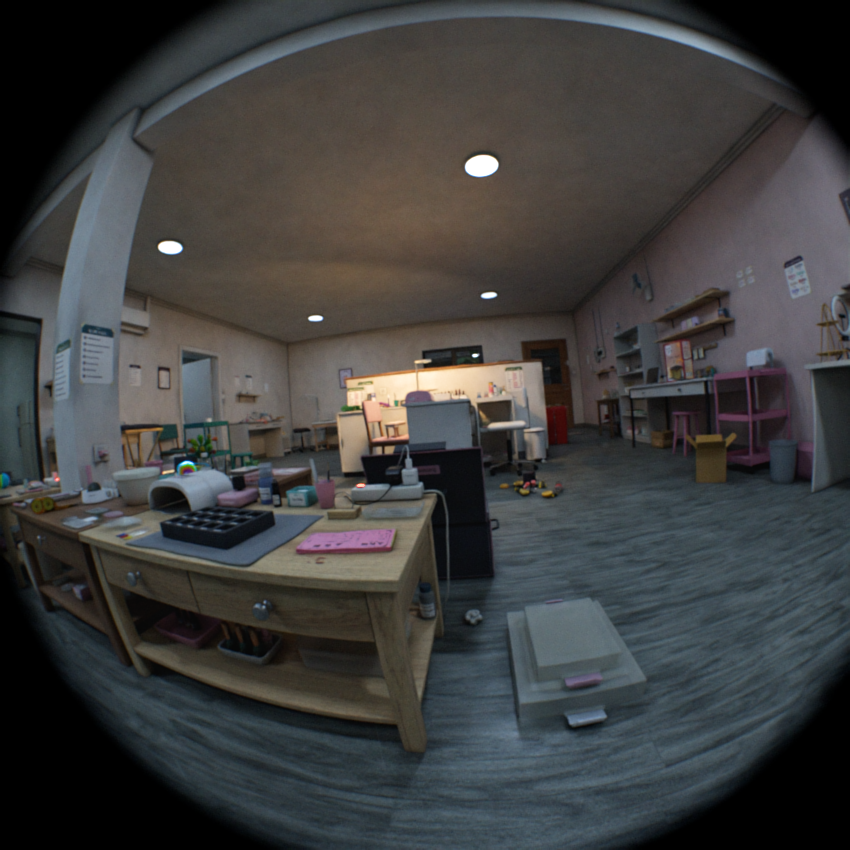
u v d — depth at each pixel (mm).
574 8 834
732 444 2634
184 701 480
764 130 1330
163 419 3906
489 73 1430
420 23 895
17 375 2661
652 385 3245
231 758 361
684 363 2807
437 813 309
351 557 514
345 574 451
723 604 731
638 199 2834
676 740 362
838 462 1221
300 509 823
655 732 402
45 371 1954
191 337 4565
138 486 804
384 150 2120
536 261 4591
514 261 4571
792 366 1790
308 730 493
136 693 437
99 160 953
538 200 2992
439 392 4089
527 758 421
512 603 1031
